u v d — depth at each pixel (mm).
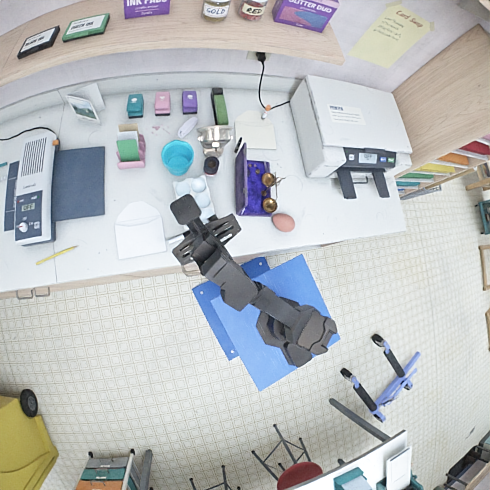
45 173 549
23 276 551
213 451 1465
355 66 836
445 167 1092
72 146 643
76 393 1209
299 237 884
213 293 1611
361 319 1990
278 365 995
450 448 2306
